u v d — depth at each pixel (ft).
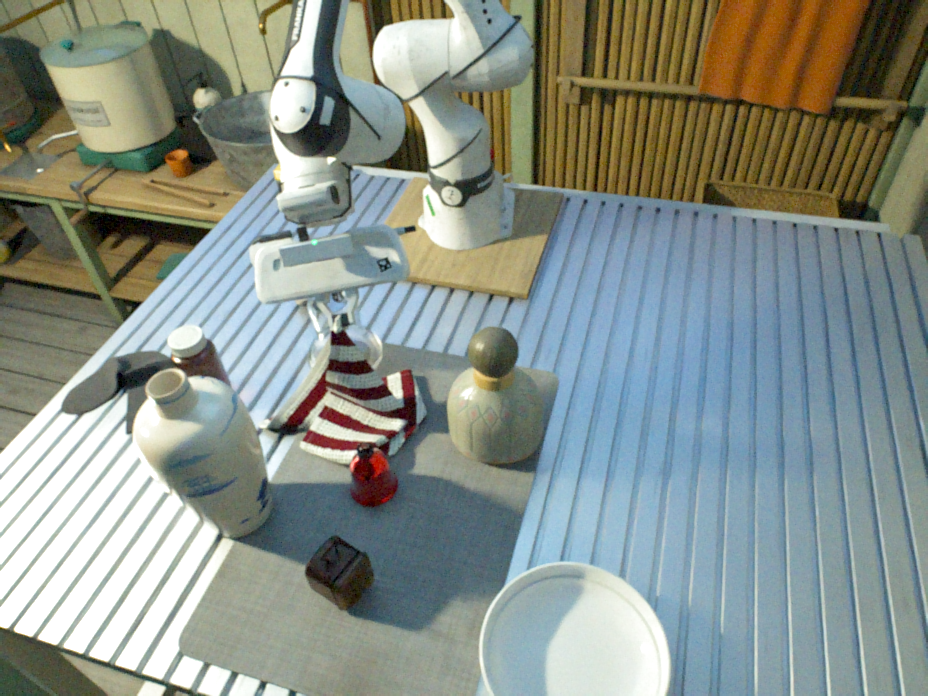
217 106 6.906
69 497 3.145
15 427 7.457
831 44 5.429
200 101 7.190
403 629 2.611
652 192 7.218
